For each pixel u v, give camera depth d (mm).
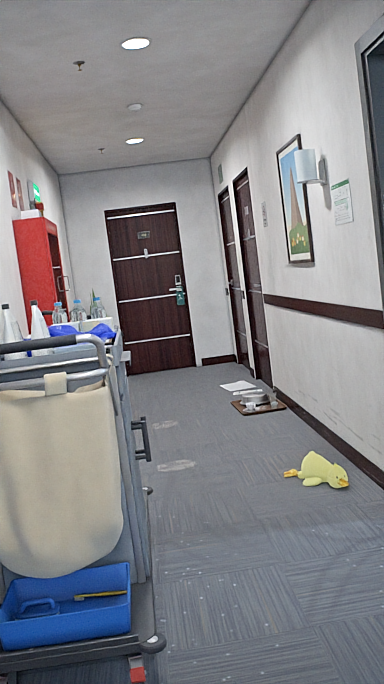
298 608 2330
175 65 4278
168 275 8256
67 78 4252
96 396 1851
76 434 1855
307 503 3319
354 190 3226
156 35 3678
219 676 1993
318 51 3459
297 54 3846
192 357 8379
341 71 3162
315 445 4304
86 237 8093
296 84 3959
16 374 2173
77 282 8134
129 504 2248
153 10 3311
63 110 5037
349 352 3663
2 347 1793
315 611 2295
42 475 1860
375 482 3470
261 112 5000
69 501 1867
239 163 6216
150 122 5840
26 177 5298
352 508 3176
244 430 4924
